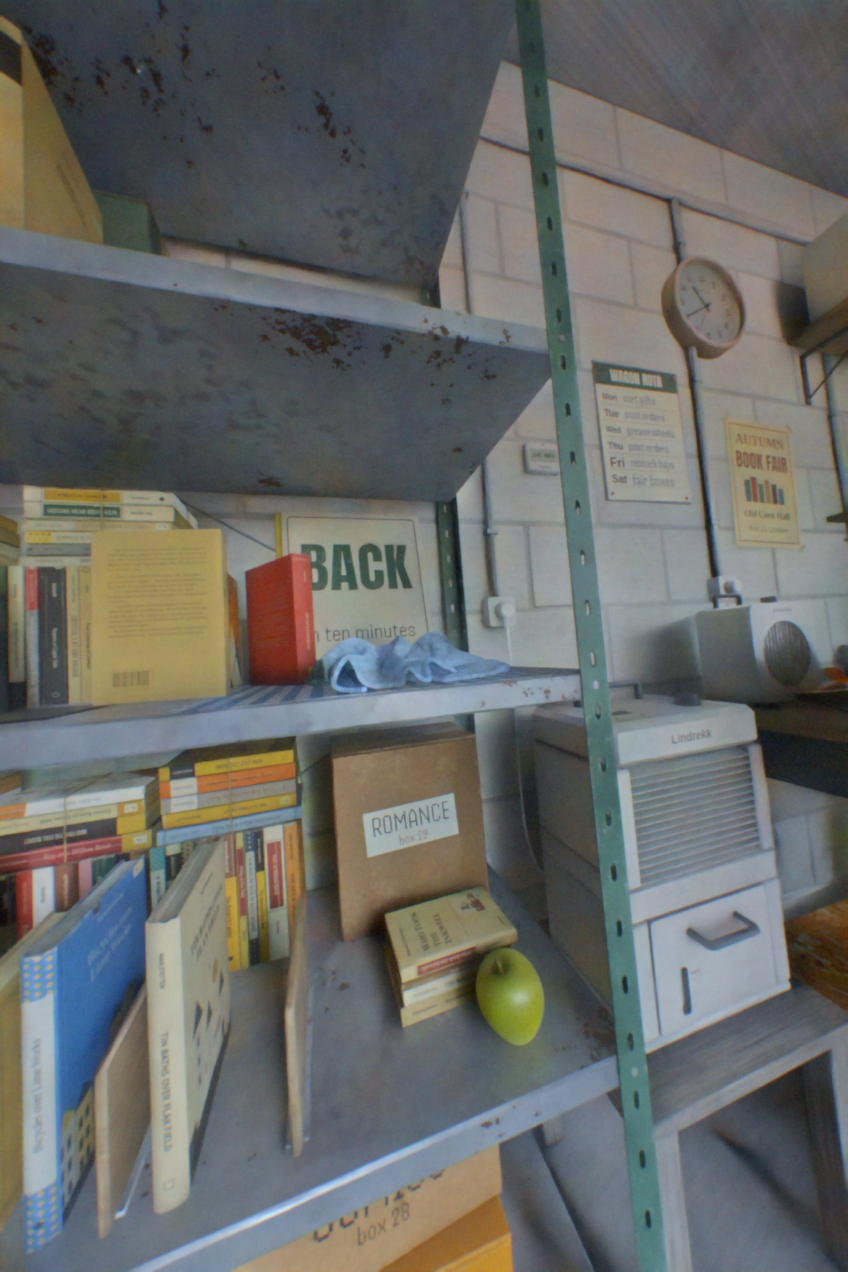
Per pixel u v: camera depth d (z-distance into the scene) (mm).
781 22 994
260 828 564
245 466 637
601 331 1044
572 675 412
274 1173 323
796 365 1262
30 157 345
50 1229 292
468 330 409
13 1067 320
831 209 1384
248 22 500
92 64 525
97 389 442
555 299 440
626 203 1107
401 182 682
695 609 1062
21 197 332
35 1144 292
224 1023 429
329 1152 334
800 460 1232
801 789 1122
